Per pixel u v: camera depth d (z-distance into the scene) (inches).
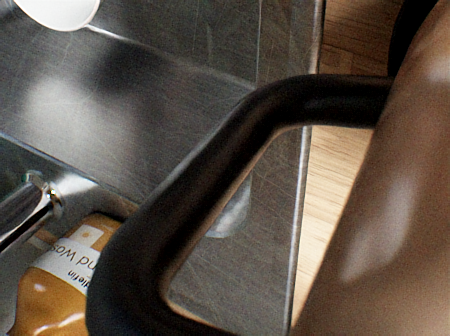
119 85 24.14
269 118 10.01
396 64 11.49
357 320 4.56
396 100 7.68
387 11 12.07
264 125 9.86
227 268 18.15
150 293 6.84
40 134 21.83
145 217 7.82
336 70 13.29
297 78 10.64
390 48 11.37
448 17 8.42
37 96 23.64
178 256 7.73
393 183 5.79
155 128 22.00
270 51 13.90
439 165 5.50
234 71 24.05
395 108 7.44
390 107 7.75
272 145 15.09
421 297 4.34
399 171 5.89
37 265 18.52
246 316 18.65
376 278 4.78
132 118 22.48
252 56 23.25
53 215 21.51
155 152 20.98
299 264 16.54
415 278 4.51
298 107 10.35
